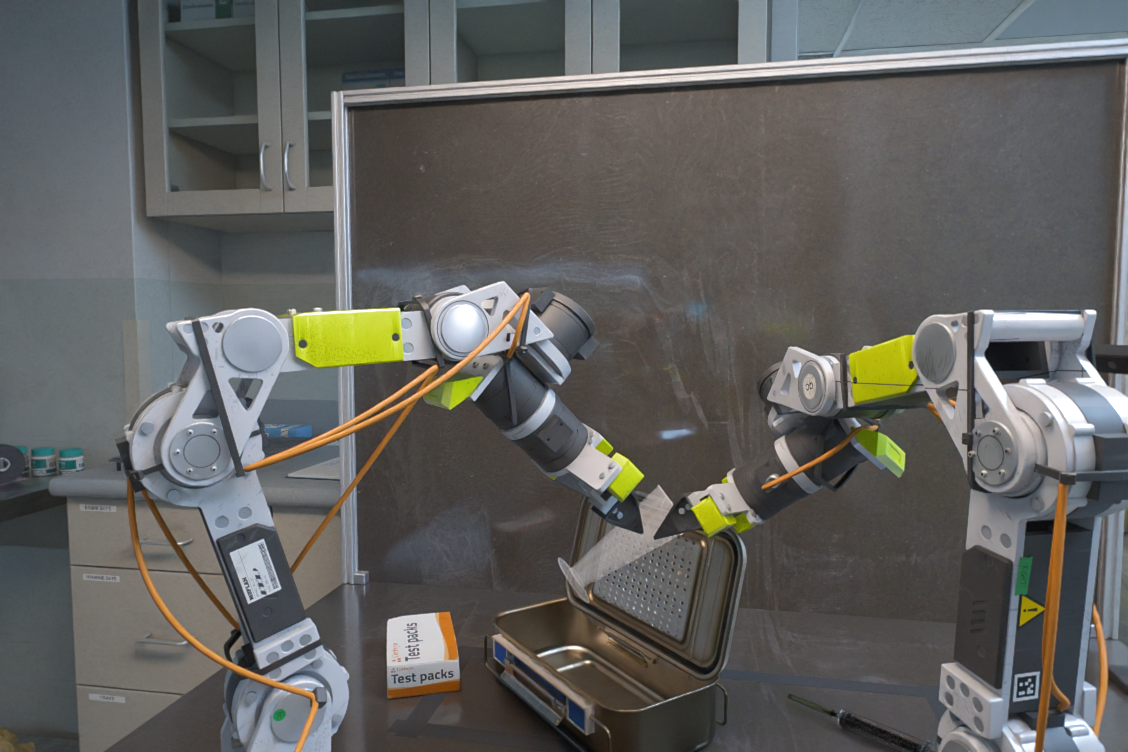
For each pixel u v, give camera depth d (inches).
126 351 70.21
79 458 68.00
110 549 59.95
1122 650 39.24
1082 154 39.86
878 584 43.49
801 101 42.42
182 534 58.70
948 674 18.32
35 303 71.63
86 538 60.27
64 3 68.80
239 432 19.21
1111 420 15.70
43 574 73.70
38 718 75.04
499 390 23.77
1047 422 15.66
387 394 48.65
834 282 42.77
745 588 45.01
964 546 42.42
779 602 44.68
